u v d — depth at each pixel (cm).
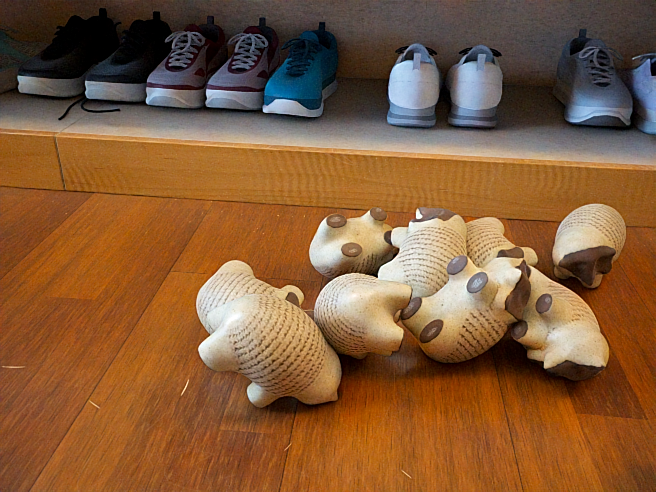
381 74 124.9
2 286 70.2
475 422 53.4
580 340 54.3
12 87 109.9
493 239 68.6
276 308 49.9
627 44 118.2
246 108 100.1
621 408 55.5
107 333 63.1
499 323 56.8
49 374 57.4
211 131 93.4
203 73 104.6
